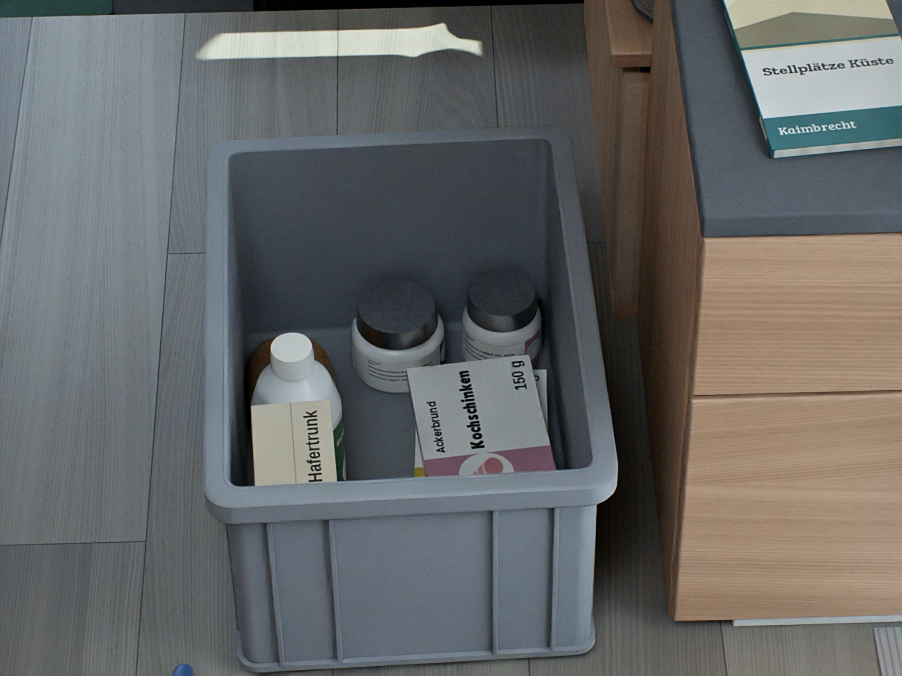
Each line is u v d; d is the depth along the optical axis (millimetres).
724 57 1840
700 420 1870
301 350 1999
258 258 2210
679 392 1913
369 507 1866
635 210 2201
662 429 2061
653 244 2098
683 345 1874
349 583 1948
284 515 1867
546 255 2221
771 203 1733
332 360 2253
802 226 1733
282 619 1974
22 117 2493
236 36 2576
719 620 2055
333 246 2205
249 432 2193
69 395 2235
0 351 2273
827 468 1911
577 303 1996
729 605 2023
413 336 2185
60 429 2207
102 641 2048
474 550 1930
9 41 2575
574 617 1994
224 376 1945
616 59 2084
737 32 1847
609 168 2292
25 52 2562
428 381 2173
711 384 1843
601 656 2032
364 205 2174
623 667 2024
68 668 2029
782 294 1781
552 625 1994
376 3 2752
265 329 2271
